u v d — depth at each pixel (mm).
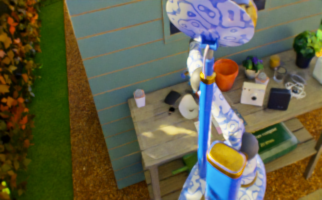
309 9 1911
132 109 1768
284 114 1640
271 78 1872
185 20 833
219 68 1834
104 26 1501
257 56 2009
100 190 2403
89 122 2962
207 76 954
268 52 2022
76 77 3521
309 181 2314
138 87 1816
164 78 1844
